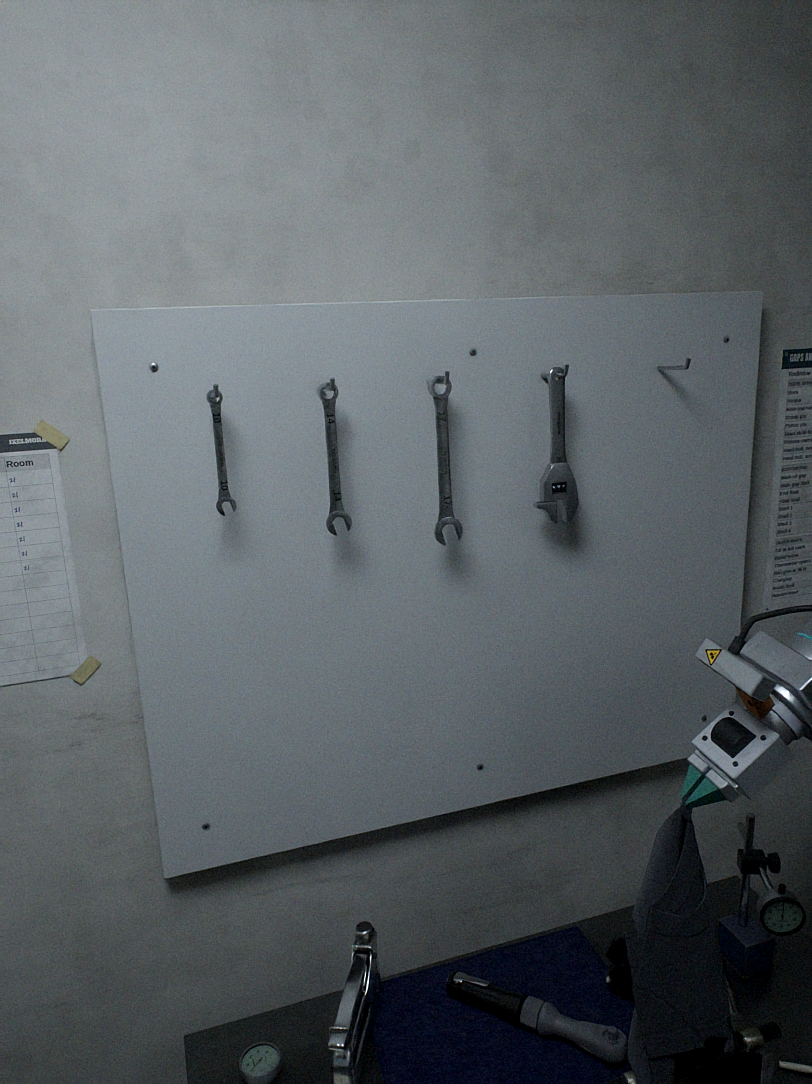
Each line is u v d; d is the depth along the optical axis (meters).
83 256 0.912
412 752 1.161
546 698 1.214
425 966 1.212
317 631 1.072
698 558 1.247
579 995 1.145
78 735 1.032
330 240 0.995
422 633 1.123
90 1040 1.133
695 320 1.150
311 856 1.180
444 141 1.012
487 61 1.007
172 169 0.921
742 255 1.186
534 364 1.086
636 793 1.352
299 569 1.045
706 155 1.131
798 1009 1.115
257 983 1.199
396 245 1.022
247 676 1.055
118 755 1.054
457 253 1.049
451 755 1.183
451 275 1.053
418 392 1.043
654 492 1.193
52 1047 1.117
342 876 1.205
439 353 1.040
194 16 0.895
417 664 1.131
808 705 0.861
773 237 1.196
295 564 1.042
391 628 1.106
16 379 0.919
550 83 1.038
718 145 1.134
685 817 0.910
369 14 0.951
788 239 1.205
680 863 0.911
